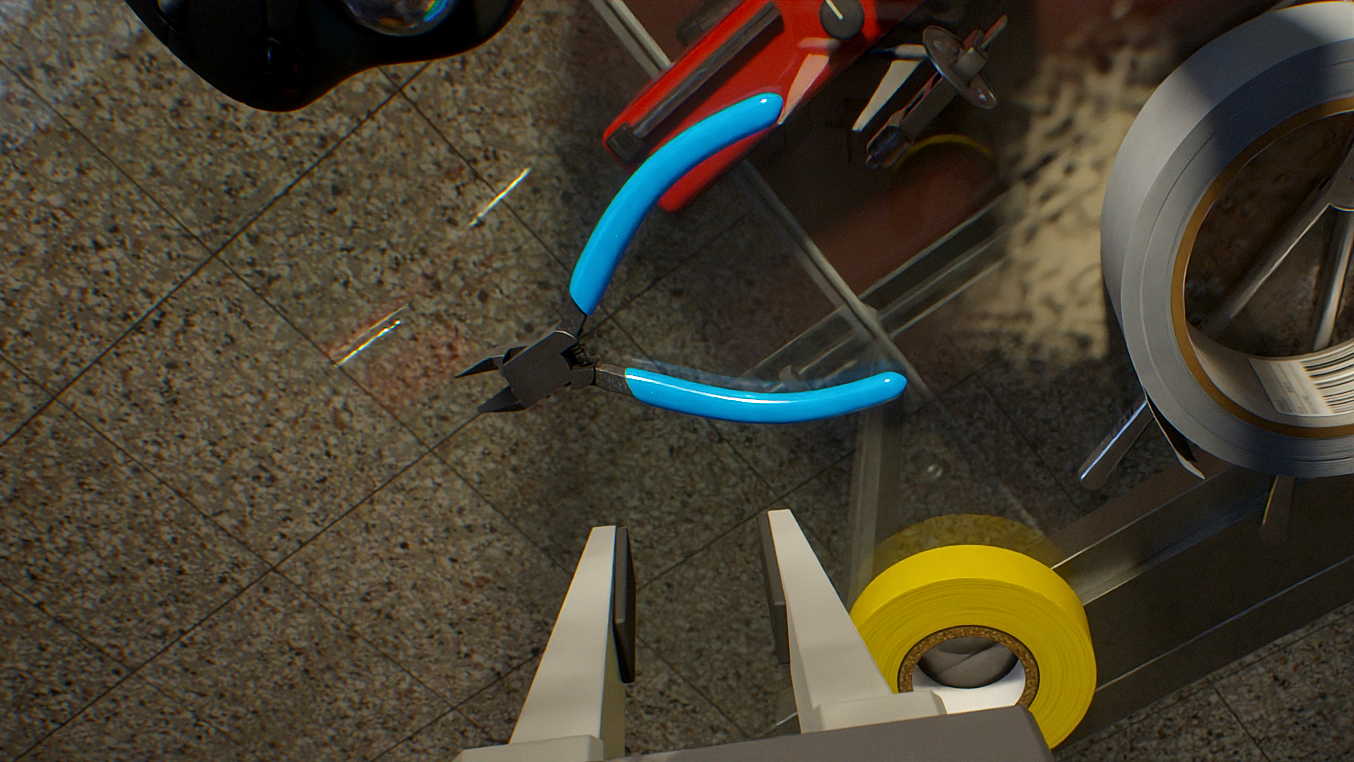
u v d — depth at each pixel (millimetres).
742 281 1310
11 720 1642
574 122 1207
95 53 1156
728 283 1311
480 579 1529
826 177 795
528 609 1559
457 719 1666
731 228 1275
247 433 1399
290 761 1702
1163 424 321
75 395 1364
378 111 1195
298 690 1627
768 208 806
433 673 1617
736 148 468
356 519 1471
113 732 1660
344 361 1350
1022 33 747
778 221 811
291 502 1455
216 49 269
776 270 1304
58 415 1378
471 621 1568
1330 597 409
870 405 344
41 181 1225
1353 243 322
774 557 199
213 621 1555
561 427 1407
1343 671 1665
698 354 1358
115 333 1322
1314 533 393
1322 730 1730
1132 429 353
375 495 1453
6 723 1645
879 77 759
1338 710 1708
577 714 151
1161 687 430
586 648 167
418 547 1498
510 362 332
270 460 1420
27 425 1384
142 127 1197
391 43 271
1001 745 126
